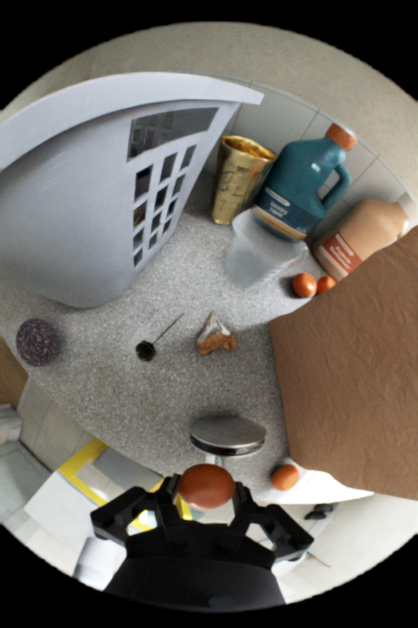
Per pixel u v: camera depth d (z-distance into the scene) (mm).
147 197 137
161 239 270
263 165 205
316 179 221
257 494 210
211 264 314
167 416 227
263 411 260
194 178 201
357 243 282
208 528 60
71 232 82
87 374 214
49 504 140
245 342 287
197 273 302
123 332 246
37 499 127
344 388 156
